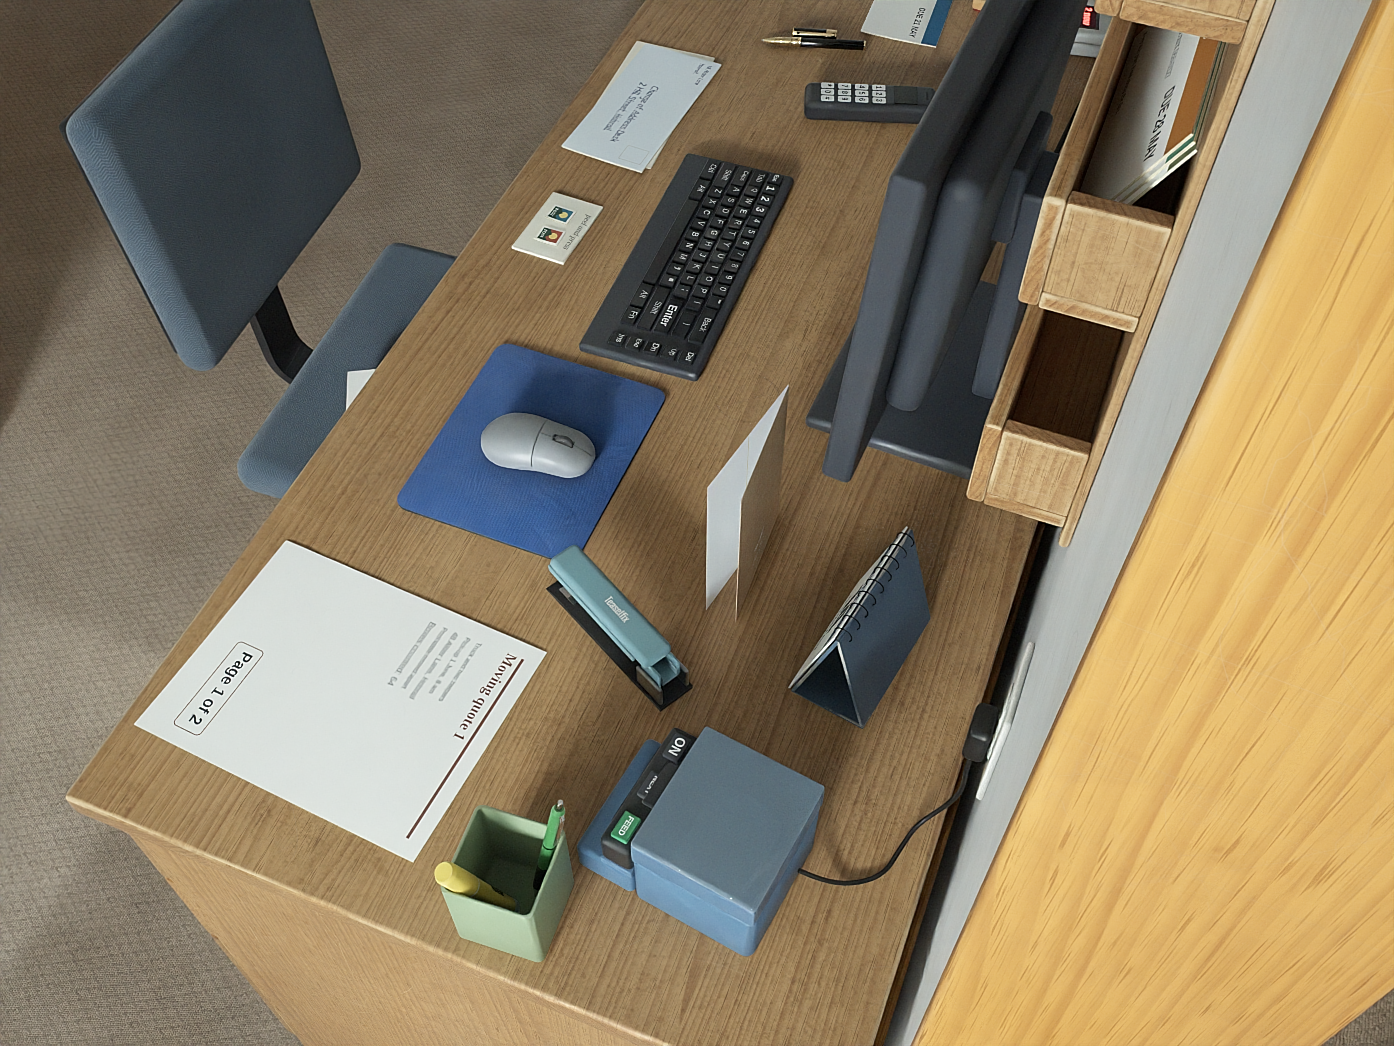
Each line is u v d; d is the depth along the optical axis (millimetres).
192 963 1793
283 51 1624
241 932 1317
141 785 1136
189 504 2237
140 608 2118
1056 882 456
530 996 1046
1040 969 515
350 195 2686
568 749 1156
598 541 1283
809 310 1462
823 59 1724
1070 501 873
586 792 1133
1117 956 482
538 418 1324
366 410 1379
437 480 1321
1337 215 232
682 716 1175
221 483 2263
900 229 966
